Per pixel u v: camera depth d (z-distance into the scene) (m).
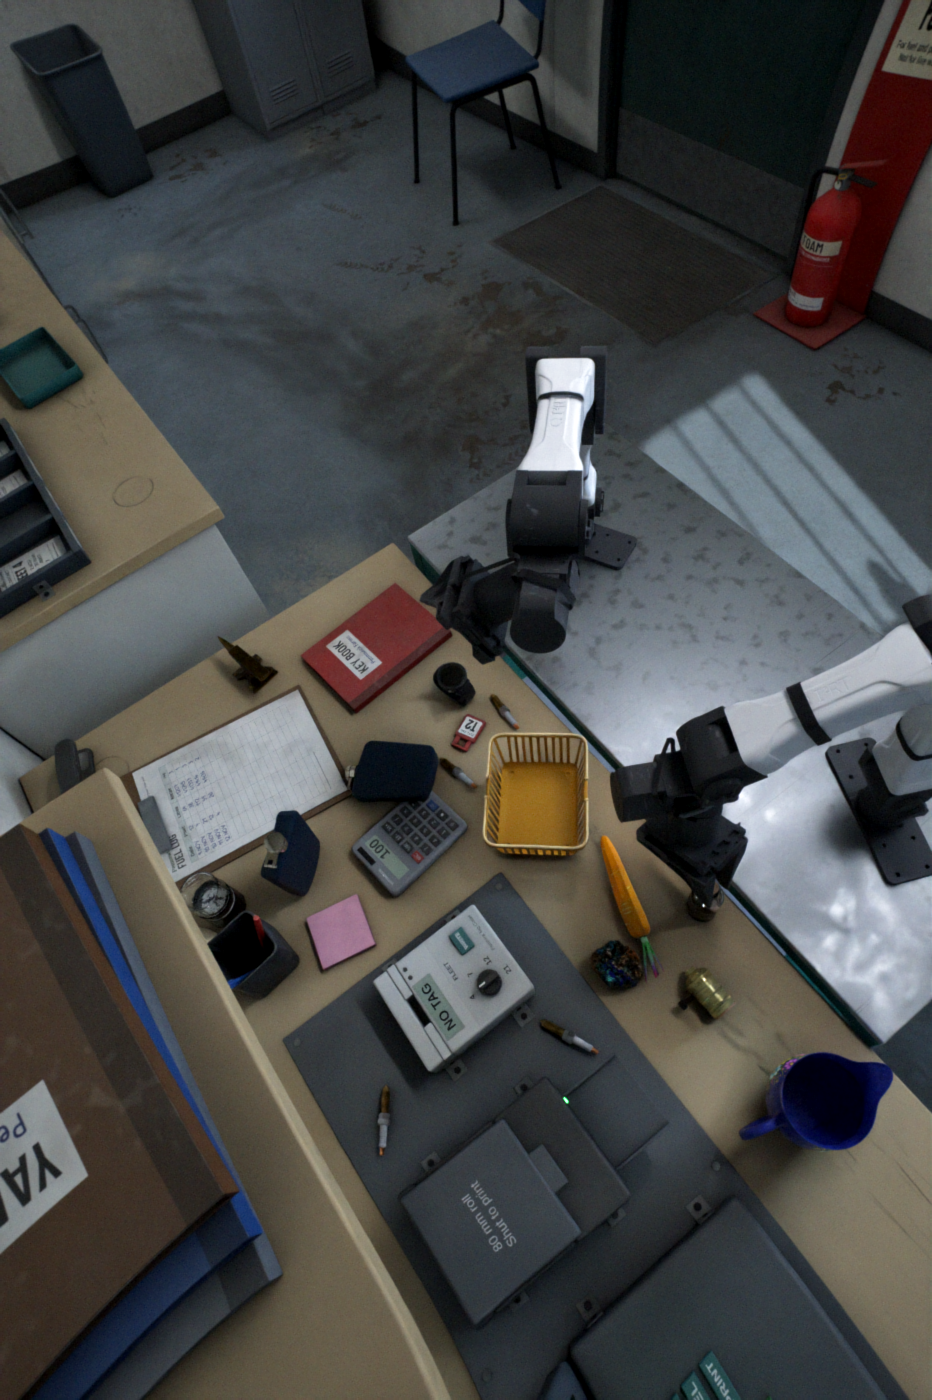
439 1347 0.815
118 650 1.354
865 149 2.287
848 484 2.250
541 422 0.797
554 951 1.000
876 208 2.344
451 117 2.859
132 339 3.085
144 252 3.422
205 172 3.725
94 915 0.454
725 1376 0.749
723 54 2.557
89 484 1.327
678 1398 0.747
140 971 0.456
